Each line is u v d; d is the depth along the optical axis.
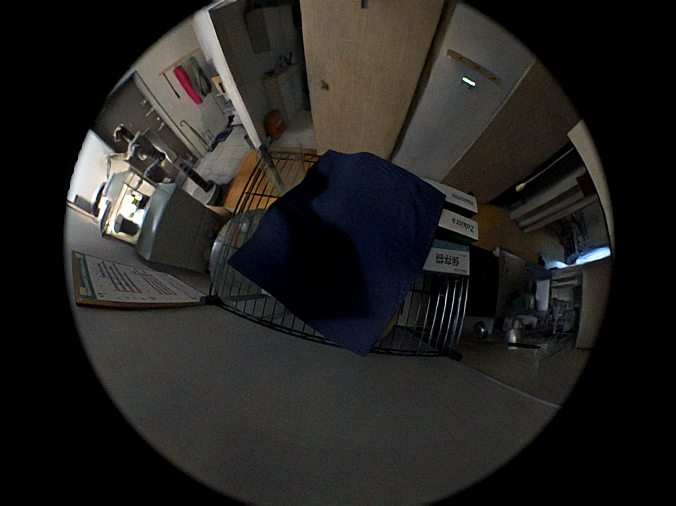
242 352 0.230
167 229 0.446
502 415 0.073
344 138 1.566
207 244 0.721
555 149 0.460
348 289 0.299
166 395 0.058
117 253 0.264
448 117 0.980
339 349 0.386
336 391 0.194
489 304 0.756
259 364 0.214
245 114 1.349
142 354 0.079
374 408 0.158
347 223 0.320
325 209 0.340
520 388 0.110
